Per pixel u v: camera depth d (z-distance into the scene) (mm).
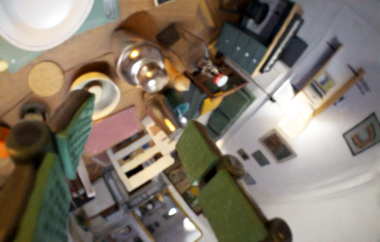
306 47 977
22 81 106
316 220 1019
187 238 2162
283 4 918
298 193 1857
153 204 2322
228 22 1312
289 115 1566
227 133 2987
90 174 1956
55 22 99
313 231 898
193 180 66
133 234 2160
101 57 249
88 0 114
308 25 854
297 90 1365
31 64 109
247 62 1363
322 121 1221
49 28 96
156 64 189
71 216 1556
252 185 3092
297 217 1407
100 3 143
